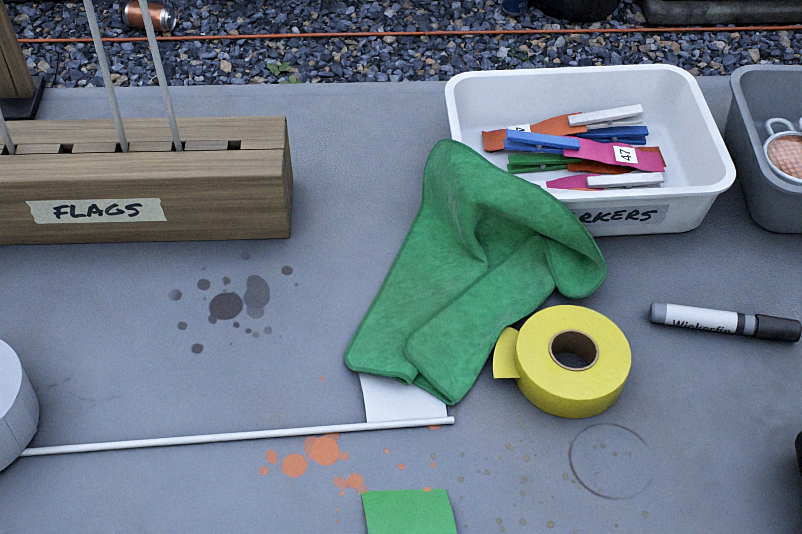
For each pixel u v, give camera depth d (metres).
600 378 0.720
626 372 0.724
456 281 0.808
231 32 2.289
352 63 2.212
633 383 0.752
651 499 0.686
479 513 0.678
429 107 0.976
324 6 2.354
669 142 0.934
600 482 0.695
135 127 0.826
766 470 0.702
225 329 0.785
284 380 0.752
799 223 0.843
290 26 2.315
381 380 0.747
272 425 0.725
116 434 0.719
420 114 0.968
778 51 2.247
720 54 2.246
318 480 0.695
